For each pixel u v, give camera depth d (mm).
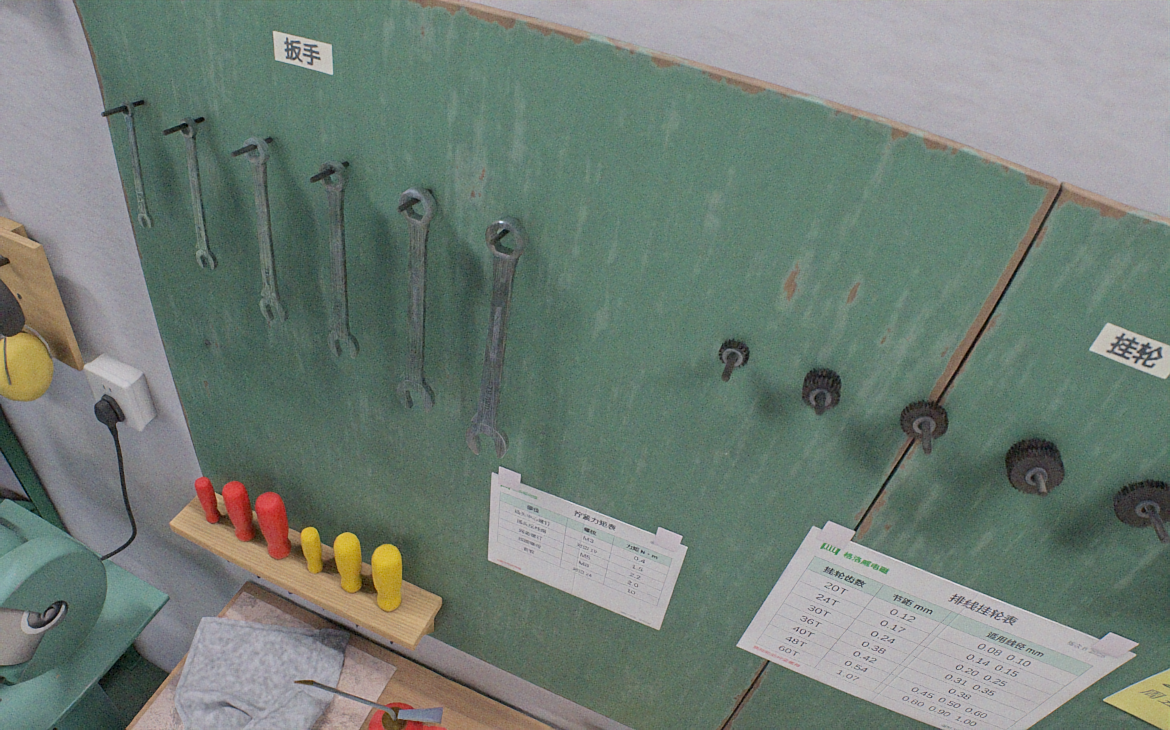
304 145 568
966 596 593
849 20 408
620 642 830
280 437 836
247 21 517
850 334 493
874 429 531
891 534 585
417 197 529
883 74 419
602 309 557
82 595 949
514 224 516
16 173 788
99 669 1010
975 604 595
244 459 898
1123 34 360
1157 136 380
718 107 436
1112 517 497
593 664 881
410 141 530
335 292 617
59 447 1209
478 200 539
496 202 535
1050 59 378
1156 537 492
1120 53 364
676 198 481
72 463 1226
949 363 478
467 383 664
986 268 432
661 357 564
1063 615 568
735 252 488
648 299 536
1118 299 409
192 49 551
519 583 834
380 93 515
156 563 1341
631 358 575
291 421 808
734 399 562
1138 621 543
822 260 469
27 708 957
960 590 591
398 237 590
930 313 463
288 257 651
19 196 812
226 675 1058
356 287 642
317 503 895
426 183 548
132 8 547
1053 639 585
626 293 540
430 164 536
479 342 627
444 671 1126
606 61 444
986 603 589
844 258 463
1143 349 420
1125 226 385
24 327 934
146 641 1721
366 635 1154
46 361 888
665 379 575
